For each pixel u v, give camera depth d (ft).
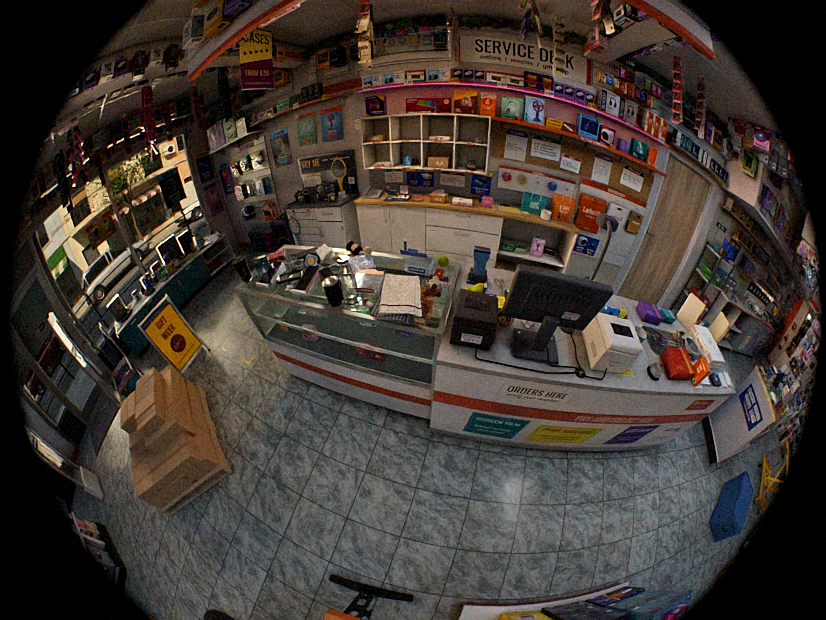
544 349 2.467
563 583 1.662
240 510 2.862
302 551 2.522
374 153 7.055
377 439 4.556
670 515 1.650
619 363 2.075
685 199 4.047
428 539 2.949
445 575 2.339
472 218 6.654
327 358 4.162
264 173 8.451
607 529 2.285
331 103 5.978
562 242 7.012
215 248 9.432
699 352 2.115
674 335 2.440
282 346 4.430
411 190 7.775
